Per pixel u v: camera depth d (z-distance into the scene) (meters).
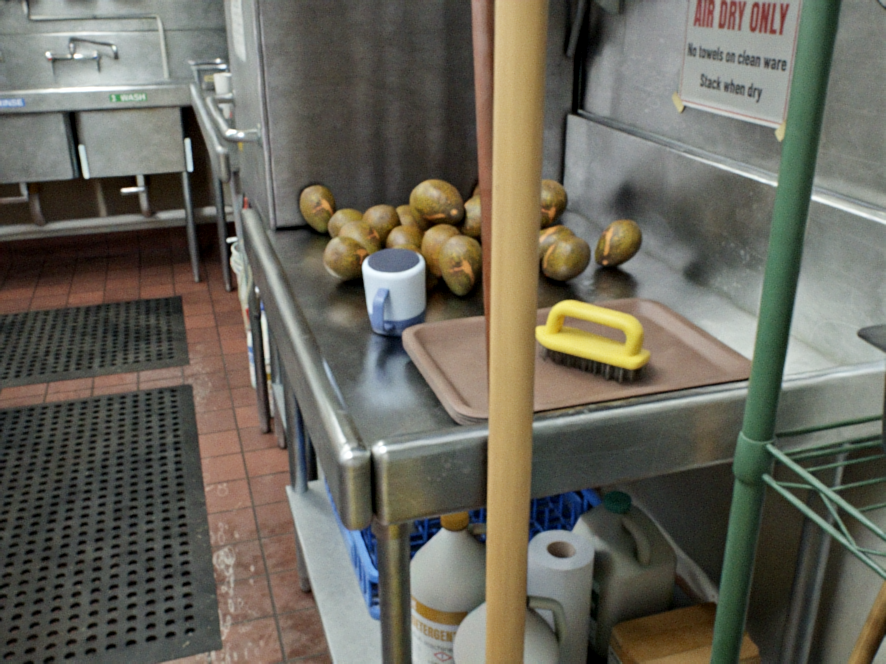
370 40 1.766
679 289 1.492
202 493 2.497
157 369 3.280
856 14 1.153
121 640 1.940
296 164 1.812
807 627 1.277
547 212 1.567
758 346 0.688
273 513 2.409
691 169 1.504
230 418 2.919
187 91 3.788
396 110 1.833
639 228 1.574
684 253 1.556
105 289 4.104
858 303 1.168
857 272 1.163
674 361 1.182
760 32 1.336
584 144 1.877
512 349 0.467
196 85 3.708
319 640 1.953
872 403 1.079
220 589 2.115
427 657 1.430
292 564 2.202
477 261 1.438
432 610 1.387
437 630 1.397
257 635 1.969
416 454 0.909
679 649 1.362
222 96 2.310
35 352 3.411
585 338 1.162
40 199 4.420
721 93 1.447
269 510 2.422
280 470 2.615
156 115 3.829
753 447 0.714
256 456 2.691
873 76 1.138
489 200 0.847
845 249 1.179
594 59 1.856
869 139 1.157
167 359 3.334
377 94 1.809
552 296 1.465
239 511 2.419
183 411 2.945
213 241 4.754
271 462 2.657
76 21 4.180
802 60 0.604
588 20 1.860
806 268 1.257
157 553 2.228
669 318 1.291
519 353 0.469
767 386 0.693
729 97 1.428
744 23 1.370
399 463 0.906
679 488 1.735
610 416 0.970
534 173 0.434
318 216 1.791
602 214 1.837
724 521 1.597
